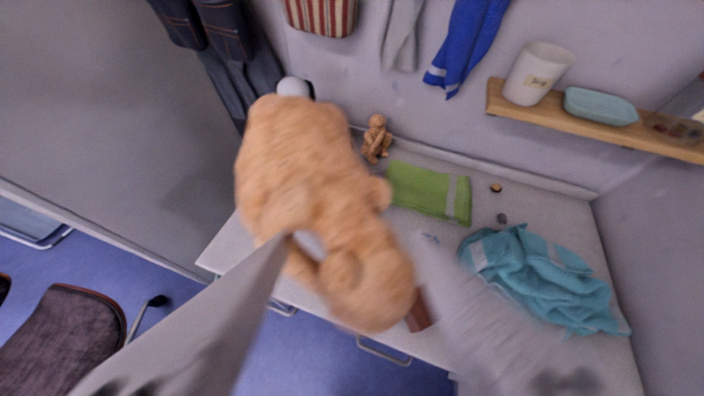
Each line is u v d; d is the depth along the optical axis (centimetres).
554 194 67.7
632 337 47.4
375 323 9.1
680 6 35.9
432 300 8.6
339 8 45.3
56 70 47.4
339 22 47.4
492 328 5.8
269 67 65.5
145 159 69.0
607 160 58.1
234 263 51.5
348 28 49.0
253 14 59.7
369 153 67.0
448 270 8.1
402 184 64.2
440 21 47.6
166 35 64.3
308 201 10.3
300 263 12.8
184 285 130.8
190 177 85.8
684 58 40.1
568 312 45.0
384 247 10.0
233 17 48.6
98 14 50.6
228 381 5.8
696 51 39.0
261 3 56.9
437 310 8.1
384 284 9.0
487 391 5.1
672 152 41.1
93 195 59.7
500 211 63.3
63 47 47.4
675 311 42.3
